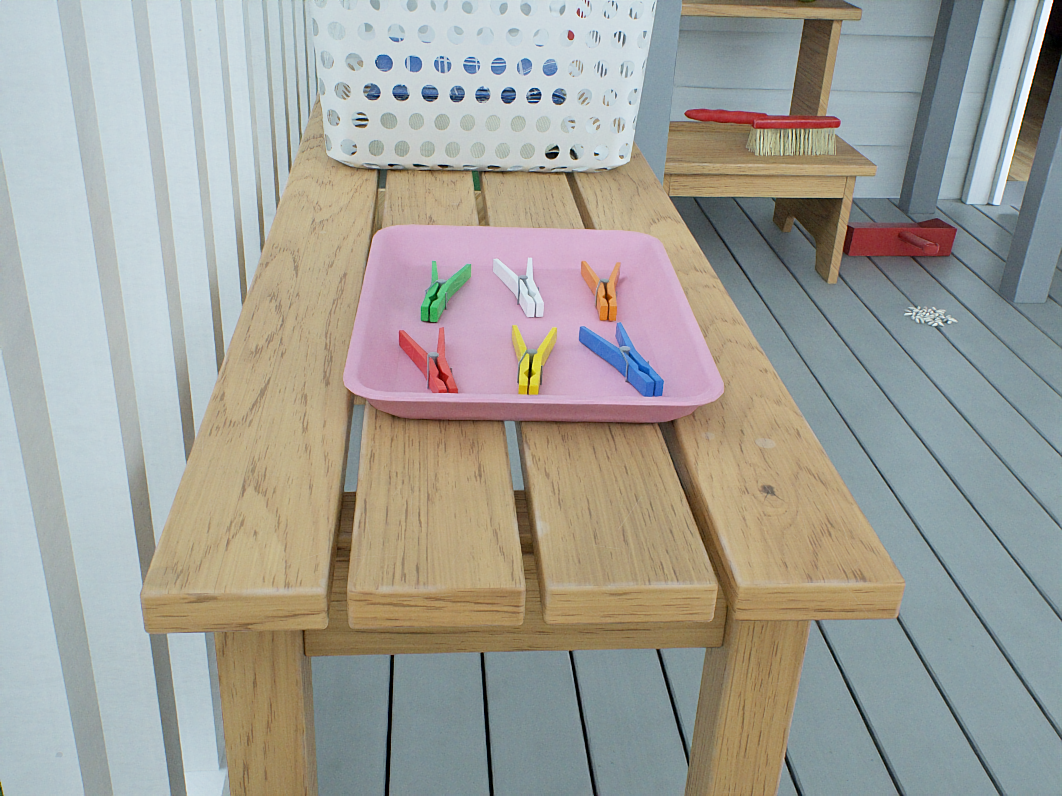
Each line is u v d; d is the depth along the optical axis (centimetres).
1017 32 234.5
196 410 79.3
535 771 98.5
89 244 49.0
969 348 182.6
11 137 46.6
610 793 96.8
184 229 73.1
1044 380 173.9
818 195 196.9
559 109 95.2
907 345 182.5
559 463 55.8
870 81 239.9
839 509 53.3
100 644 59.0
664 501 53.2
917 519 137.1
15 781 47.4
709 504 53.2
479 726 102.9
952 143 248.6
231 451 55.3
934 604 122.4
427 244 78.4
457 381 62.5
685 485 57.5
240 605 46.0
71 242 48.9
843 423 157.9
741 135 207.4
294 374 62.9
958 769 101.3
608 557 49.0
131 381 55.2
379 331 65.8
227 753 56.4
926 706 108.3
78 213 48.3
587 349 67.0
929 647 116.0
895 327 188.8
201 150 72.7
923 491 142.9
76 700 46.8
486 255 78.5
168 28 67.4
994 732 105.7
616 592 47.4
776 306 194.4
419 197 91.8
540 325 69.7
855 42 236.2
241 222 88.5
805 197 196.9
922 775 100.5
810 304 196.0
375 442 56.7
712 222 232.9
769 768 60.2
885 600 48.9
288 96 127.3
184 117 69.8
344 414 59.2
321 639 54.9
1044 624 120.3
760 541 50.6
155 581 46.1
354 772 97.5
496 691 107.1
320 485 53.0
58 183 47.6
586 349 66.9
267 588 46.0
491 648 56.1
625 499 53.2
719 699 58.0
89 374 51.8
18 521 41.6
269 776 57.3
